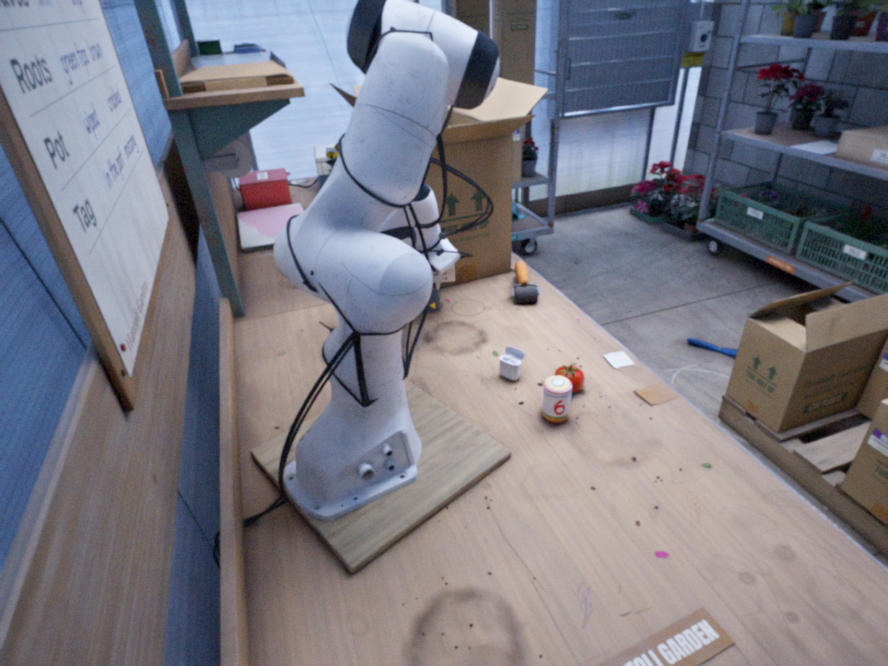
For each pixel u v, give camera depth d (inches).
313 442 32.06
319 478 31.10
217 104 42.81
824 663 24.05
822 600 26.47
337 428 31.64
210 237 48.33
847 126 126.95
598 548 29.45
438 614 26.70
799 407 78.03
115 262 24.10
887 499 64.97
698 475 33.48
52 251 18.42
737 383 84.68
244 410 40.70
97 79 28.33
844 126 127.59
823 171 134.67
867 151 102.08
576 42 145.18
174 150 53.51
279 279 59.58
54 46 22.58
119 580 18.00
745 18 116.88
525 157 136.79
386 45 26.20
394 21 28.09
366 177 26.21
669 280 132.09
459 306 52.74
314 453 31.65
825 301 83.02
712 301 122.60
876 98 119.87
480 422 38.45
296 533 31.12
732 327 113.13
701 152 170.01
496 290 55.22
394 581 28.31
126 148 31.26
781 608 26.22
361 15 28.17
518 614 26.53
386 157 26.03
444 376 43.23
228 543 27.91
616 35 157.85
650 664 24.26
